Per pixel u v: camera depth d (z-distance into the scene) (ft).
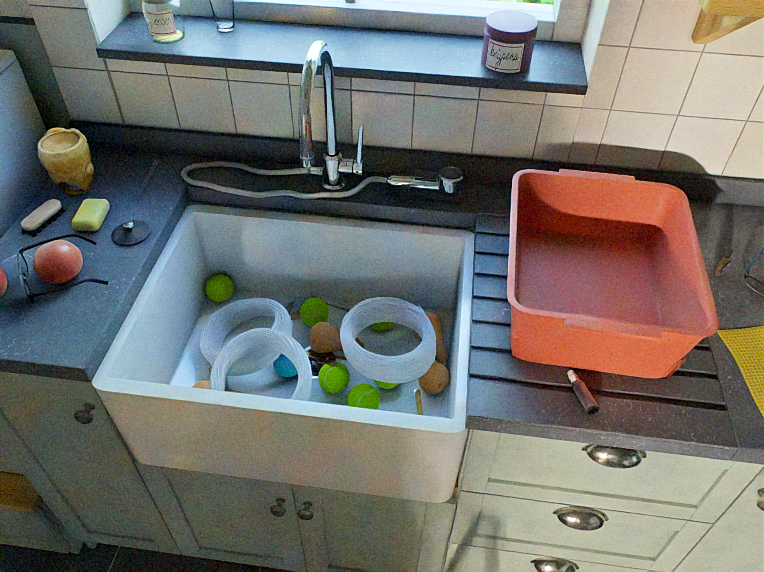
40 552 5.842
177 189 4.658
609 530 4.206
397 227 4.602
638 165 4.531
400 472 3.831
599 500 3.899
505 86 4.180
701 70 3.994
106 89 4.673
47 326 3.751
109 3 4.515
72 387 3.792
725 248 4.278
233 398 3.583
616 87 4.158
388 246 4.684
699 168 4.481
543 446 3.563
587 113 4.299
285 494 4.412
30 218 4.287
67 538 5.613
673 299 3.654
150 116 4.792
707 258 4.209
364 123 4.583
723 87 4.051
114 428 4.078
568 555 4.493
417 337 4.771
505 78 4.154
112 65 4.526
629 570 4.532
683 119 4.241
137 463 4.381
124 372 3.888
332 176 4.591
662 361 3.368
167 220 4.424
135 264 4.116
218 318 4.757
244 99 4.578
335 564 5.253
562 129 4.410
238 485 4.413
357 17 4.612
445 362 4.666
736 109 4.142
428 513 4.325
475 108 4.386
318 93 4.465
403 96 4.392
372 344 4.835
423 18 4.553
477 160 4.634
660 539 4.200
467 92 4.312
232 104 4.633
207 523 5.012
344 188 4.686
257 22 4.689
